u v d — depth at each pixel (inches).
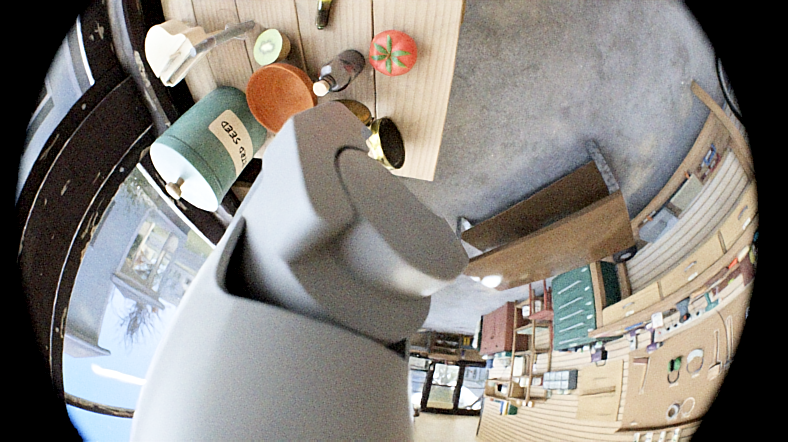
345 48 9.46
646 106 21.58
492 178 54.59
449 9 6.85
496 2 22.05
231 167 12.46
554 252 44.95
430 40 8.40
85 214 5.97
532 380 79.66
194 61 7.77
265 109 12.06
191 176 10.41
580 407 46.78
